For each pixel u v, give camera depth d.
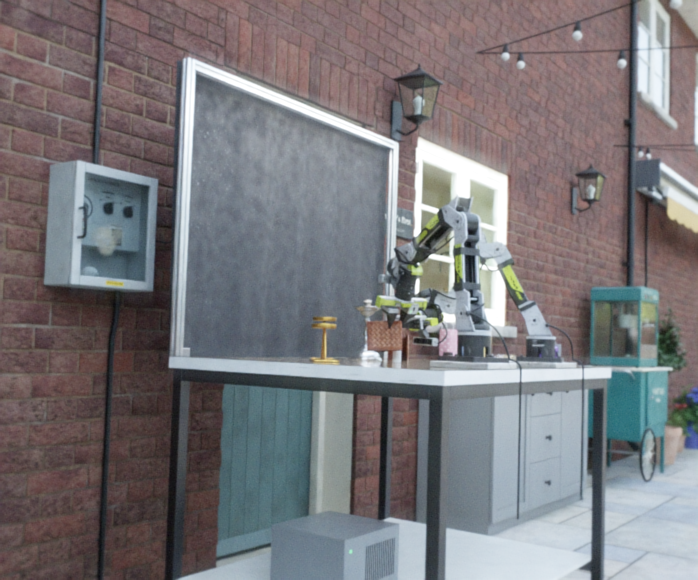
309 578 2.297
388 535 2.411
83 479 2.631
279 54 3.438
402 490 4.218
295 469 3.902
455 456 4.185
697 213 8.320
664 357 6.885
